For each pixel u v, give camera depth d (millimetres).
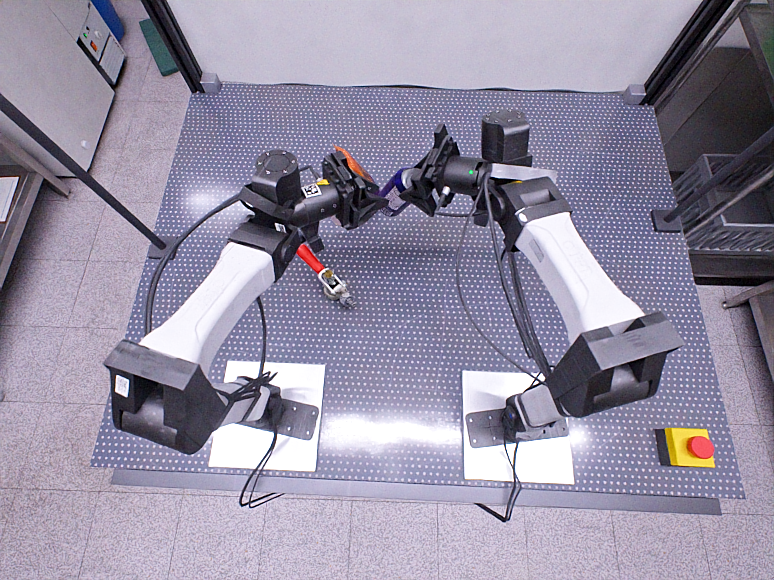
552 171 532
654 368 426
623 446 812
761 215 1597
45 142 626
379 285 937
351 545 1373
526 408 655
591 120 1097
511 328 899
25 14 1535
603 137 1077
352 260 959
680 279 936
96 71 1904
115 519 1406
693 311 909
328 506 1415
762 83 1391
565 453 795
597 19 950
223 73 1132
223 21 987
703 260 1551
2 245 1554
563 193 1018
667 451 781
